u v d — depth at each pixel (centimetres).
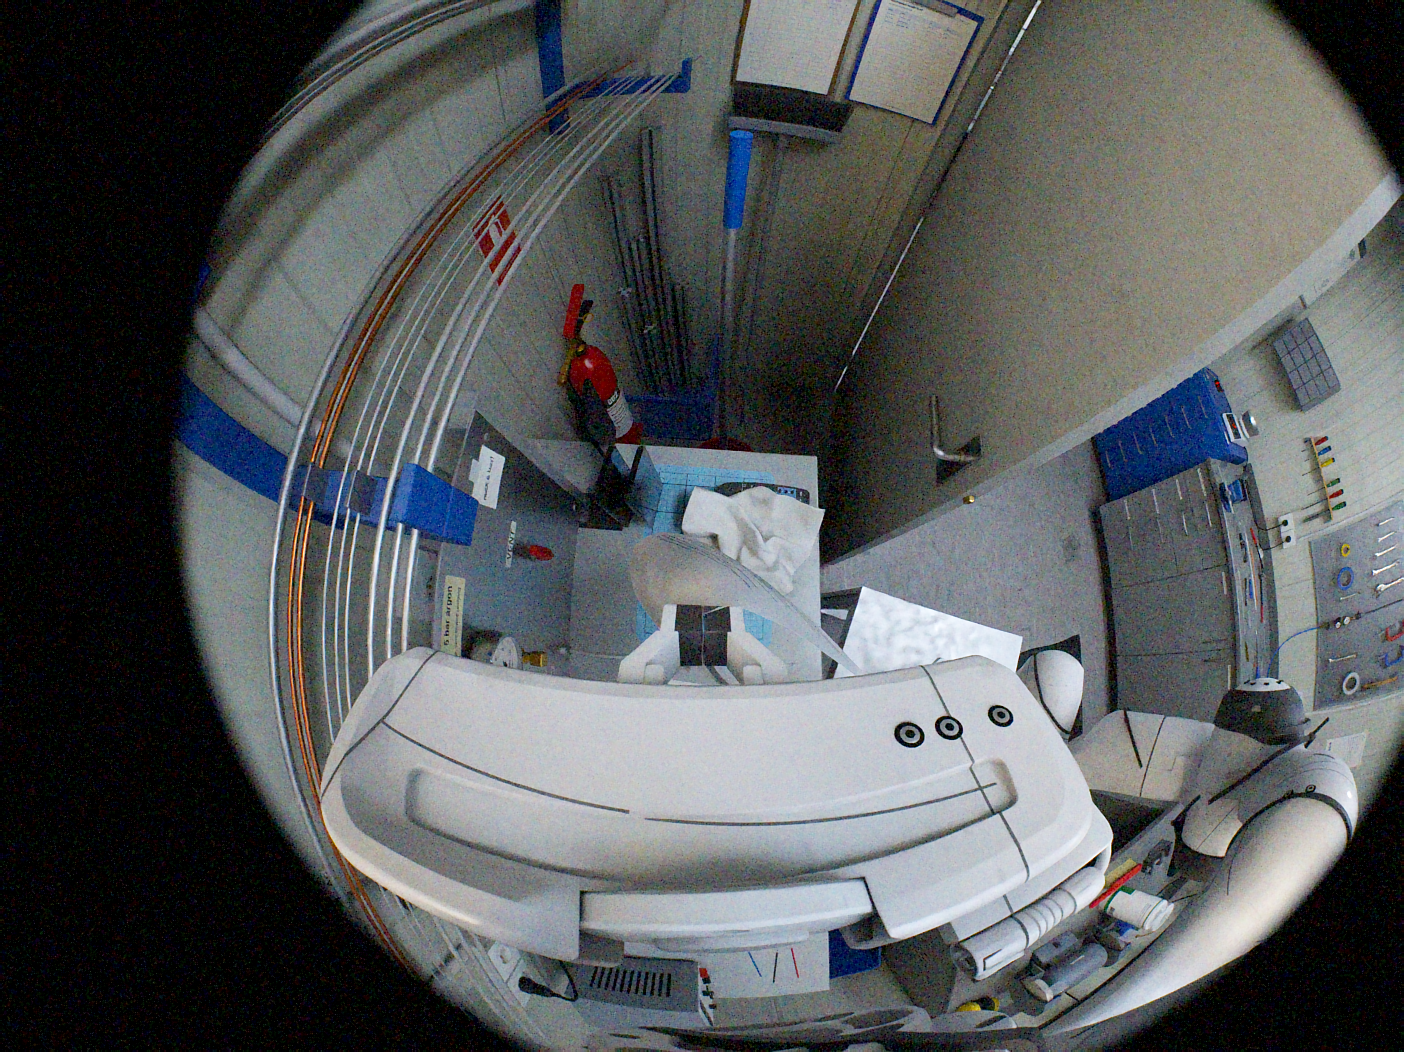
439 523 13.8
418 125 14.8
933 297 84.5
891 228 100.2
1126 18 15.3
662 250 97.3
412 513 11.6
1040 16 32.2
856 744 7.8
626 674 9.3
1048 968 27.7
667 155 73.5
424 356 31.3
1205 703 95.9
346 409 18.9
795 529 63.2
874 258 111.6
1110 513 180.8
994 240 58.8
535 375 64.3
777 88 59.9
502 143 32.1
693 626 12.1
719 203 90.1
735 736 7.5
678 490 62.4
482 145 28.0
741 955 31.1
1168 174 21.7
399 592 25.2
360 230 14.3
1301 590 83.3
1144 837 55.0
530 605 35.2
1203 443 136.1
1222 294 19.0
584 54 38.6
